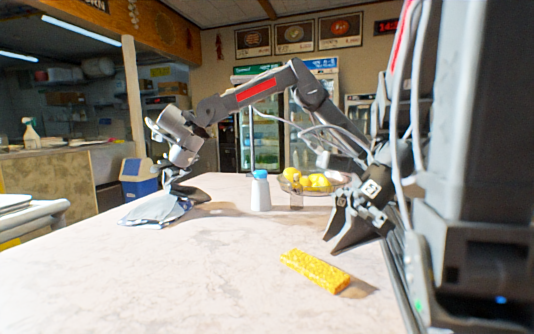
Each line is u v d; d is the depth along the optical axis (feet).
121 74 16.815
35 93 19.453
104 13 8.072
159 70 15.890
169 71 15.689
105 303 1.155
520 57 0.519
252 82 1.933
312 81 1.919
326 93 1.981
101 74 16.176
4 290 1.289
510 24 0.513
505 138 0.550
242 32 12.752
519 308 0.641
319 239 1.711
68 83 17.831
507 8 0.509
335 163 1.207
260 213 2.240
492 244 0.609
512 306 0.655
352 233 1.203
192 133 1.932
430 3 0.673
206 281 1.289
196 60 13.188
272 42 12.426
